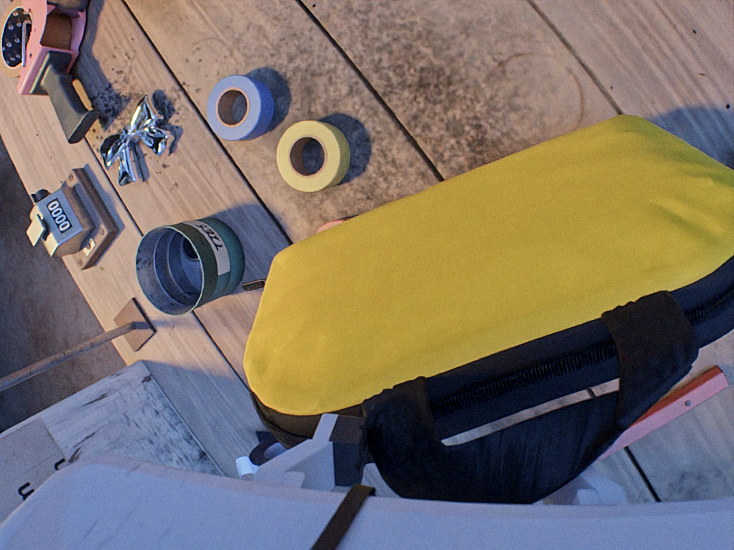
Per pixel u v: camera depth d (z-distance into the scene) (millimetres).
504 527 99
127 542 91
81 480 106
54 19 464
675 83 329
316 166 440
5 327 1975
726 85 315
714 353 365
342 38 405
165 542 93
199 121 468
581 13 339
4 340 2005
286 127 440
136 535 93
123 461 117
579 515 101
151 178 503
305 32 413
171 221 506
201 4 438
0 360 2064
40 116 544
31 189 578
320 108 426
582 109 359
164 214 508
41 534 86
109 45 484
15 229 1786
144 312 550
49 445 410
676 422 388
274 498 108
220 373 532
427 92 393
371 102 410
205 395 548
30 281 1818
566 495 131
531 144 378
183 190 492
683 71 325
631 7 325
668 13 316
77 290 1716
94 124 515
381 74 401
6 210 1784
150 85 477
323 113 426
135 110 473
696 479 392
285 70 428
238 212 477
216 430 556
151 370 569
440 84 389
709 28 308
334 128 417
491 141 387
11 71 474
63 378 1883
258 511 104
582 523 98
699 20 309
